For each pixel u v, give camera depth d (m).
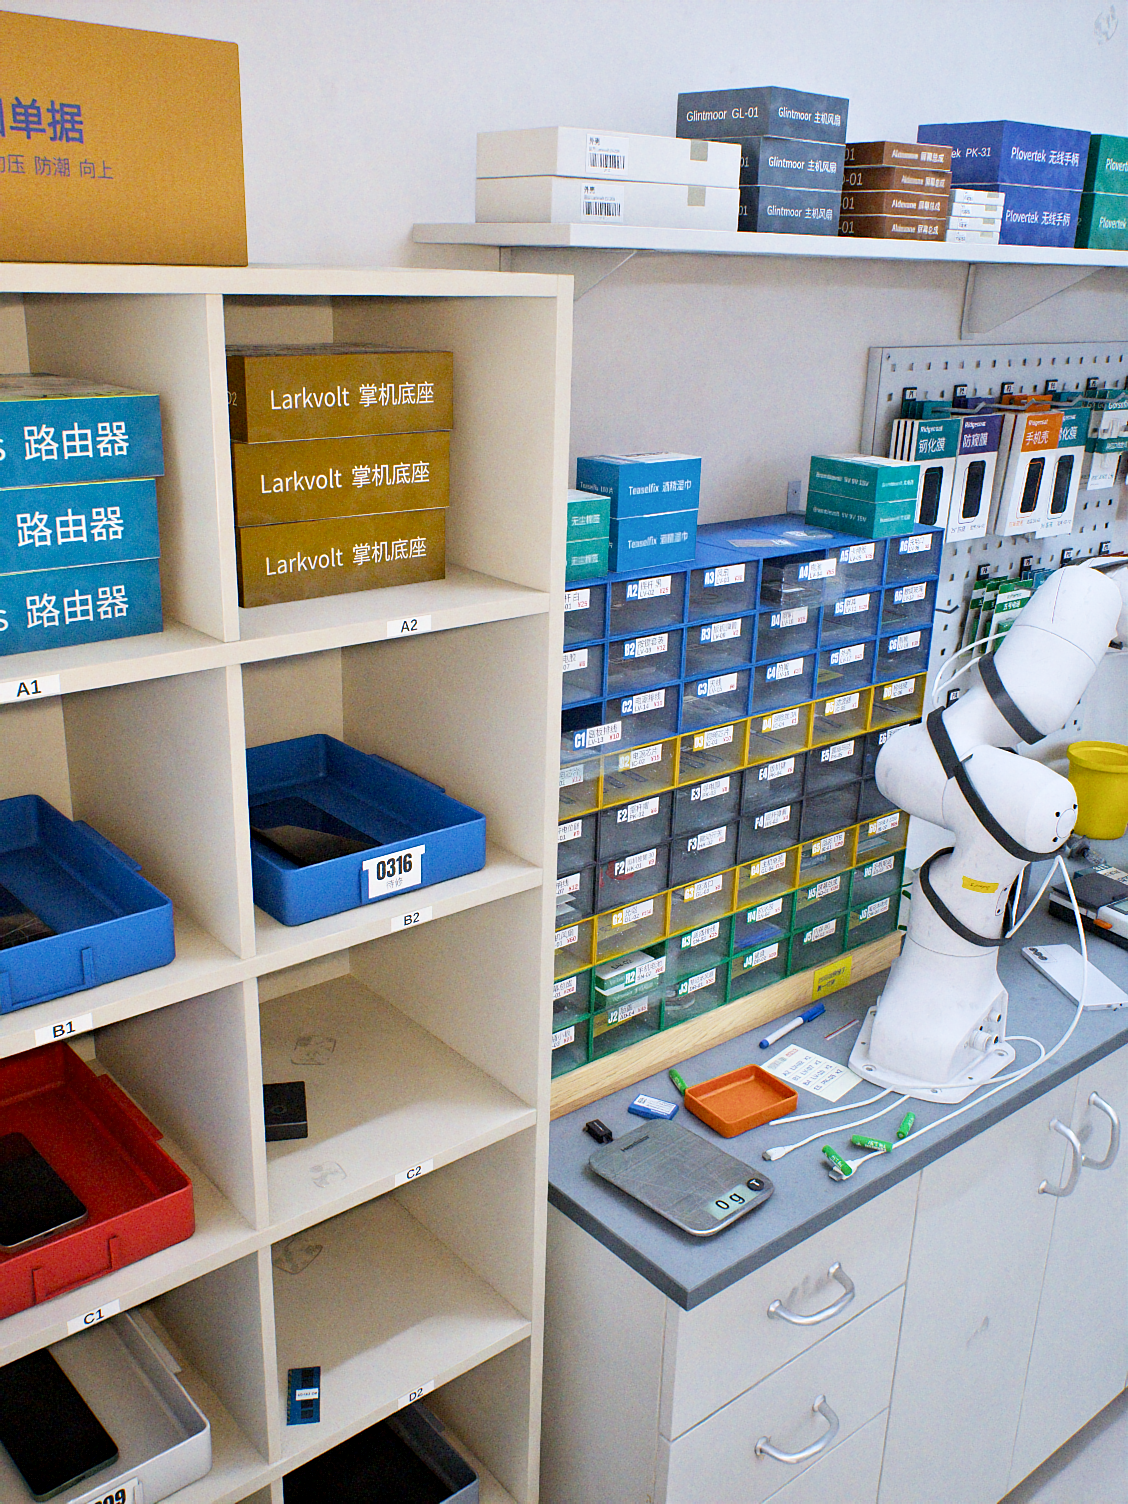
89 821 1.262
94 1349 1.344
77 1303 1.060
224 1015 1.108
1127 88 2.056
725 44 1.552
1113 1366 2.168
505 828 1.269
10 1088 1.297
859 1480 1.709
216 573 0.967
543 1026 1.292
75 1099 1.304
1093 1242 1.979
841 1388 1.613
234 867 1.039
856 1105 1.612
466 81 1.359
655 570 1.462
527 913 1.268
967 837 1.608
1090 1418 2.166
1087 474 2.183
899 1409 1.726
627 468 1.415
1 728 1.230
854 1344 1.604
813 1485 1.634
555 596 1.157
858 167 1.487
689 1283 1.329
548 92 1.422
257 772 1.374
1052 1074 1.696
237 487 1.045
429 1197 1.516
